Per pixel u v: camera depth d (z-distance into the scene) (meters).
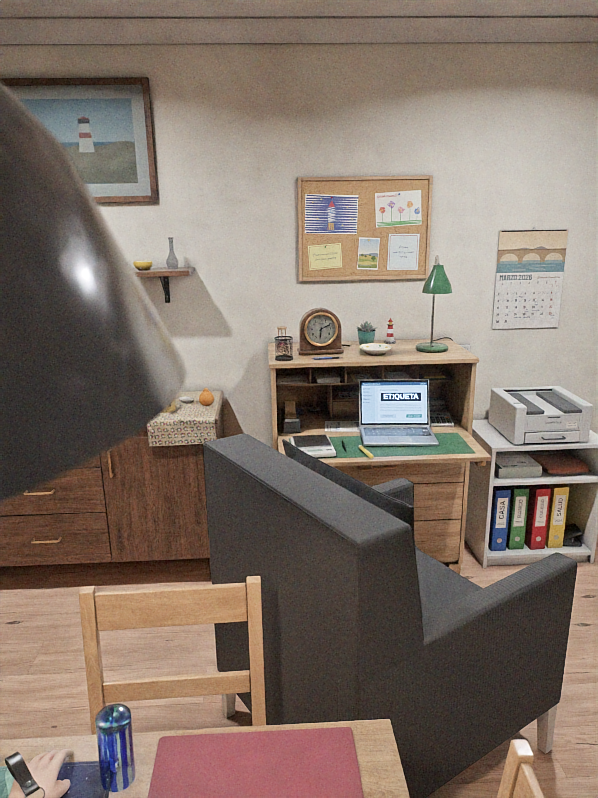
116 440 0.198
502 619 1.646
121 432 0.202
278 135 2.813
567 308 3.112
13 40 2.644
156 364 0.242
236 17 2.607
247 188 2.871
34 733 2.108
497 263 3.023
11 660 2.459
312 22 2.644
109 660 2.449
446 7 2.534
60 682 2.338
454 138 2.855
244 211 2.900
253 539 1.688
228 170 2.845
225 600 1.390
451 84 2.789
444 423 2.851
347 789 1.043
